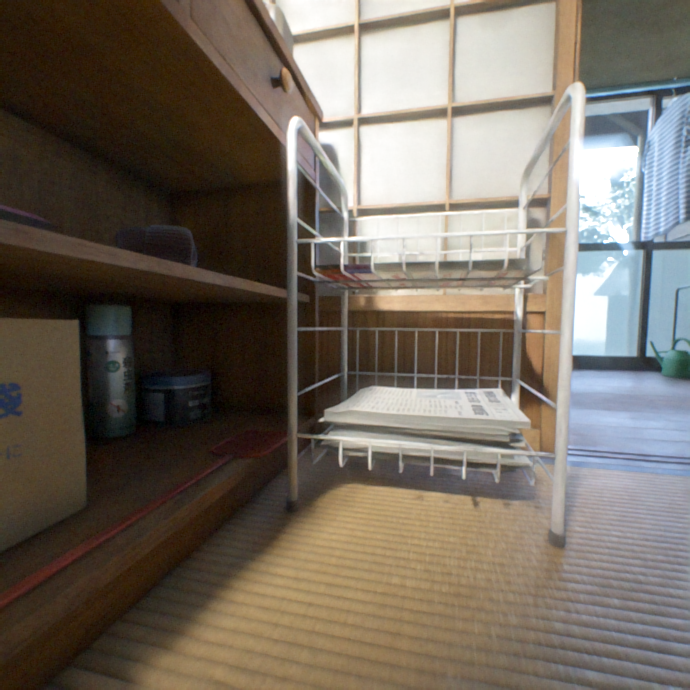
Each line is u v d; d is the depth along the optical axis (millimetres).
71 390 378
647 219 2298
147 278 423
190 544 435
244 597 369
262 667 294
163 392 719
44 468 354
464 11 790
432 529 497
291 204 510
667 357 2163
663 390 1660
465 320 822
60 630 286
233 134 601
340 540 469
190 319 884
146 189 805
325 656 304
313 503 566
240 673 288
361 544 461
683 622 344
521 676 288
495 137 799
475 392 703
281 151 658
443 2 804
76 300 657
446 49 809
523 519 526
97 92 496
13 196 557
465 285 676
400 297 840
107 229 714
